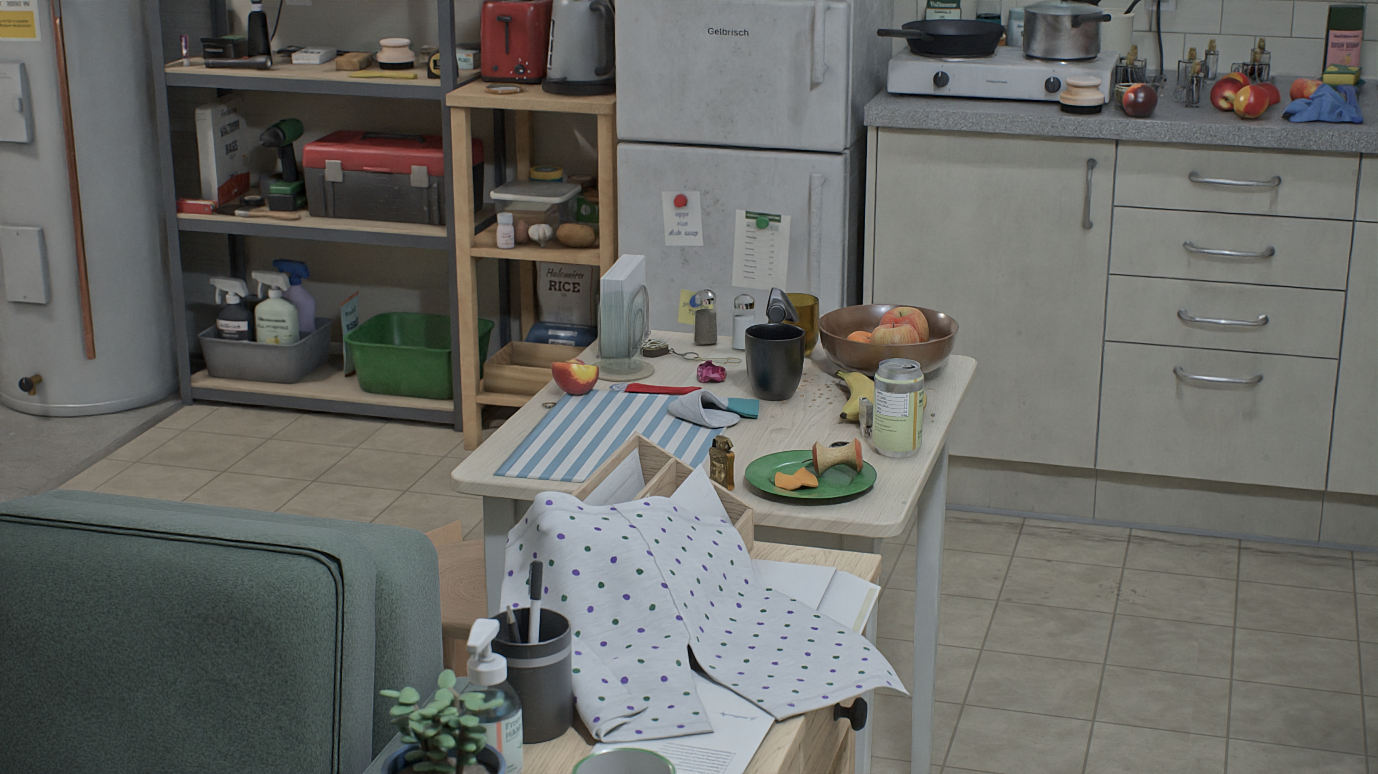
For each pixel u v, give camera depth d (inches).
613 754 63.51
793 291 170.64
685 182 170.26
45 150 190.40
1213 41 172.34
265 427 196.08
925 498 122.87
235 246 209.85
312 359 204.02
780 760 70.83
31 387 195.84
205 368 205.92
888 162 165.51
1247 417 163.95
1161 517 171.21
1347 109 156.35
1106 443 167.85
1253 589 160.17
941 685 144.51
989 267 165.93
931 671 126.49
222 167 198.51
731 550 83.83
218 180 197.83
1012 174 163.04
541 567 72.89
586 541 78.66
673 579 79.00
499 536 105.09
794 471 103.47
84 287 193.59
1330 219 157.69
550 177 194.58
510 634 70.56
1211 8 176.72
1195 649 150.00
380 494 179.45
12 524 90.29
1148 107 157.45
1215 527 170.20
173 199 195.43
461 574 118.97
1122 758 134.50
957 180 164.41
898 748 135.80
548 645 70.85
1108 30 173.07
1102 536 170.37
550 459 105.45
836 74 163.90
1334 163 155.98
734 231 170.42
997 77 164.22
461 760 62.82
